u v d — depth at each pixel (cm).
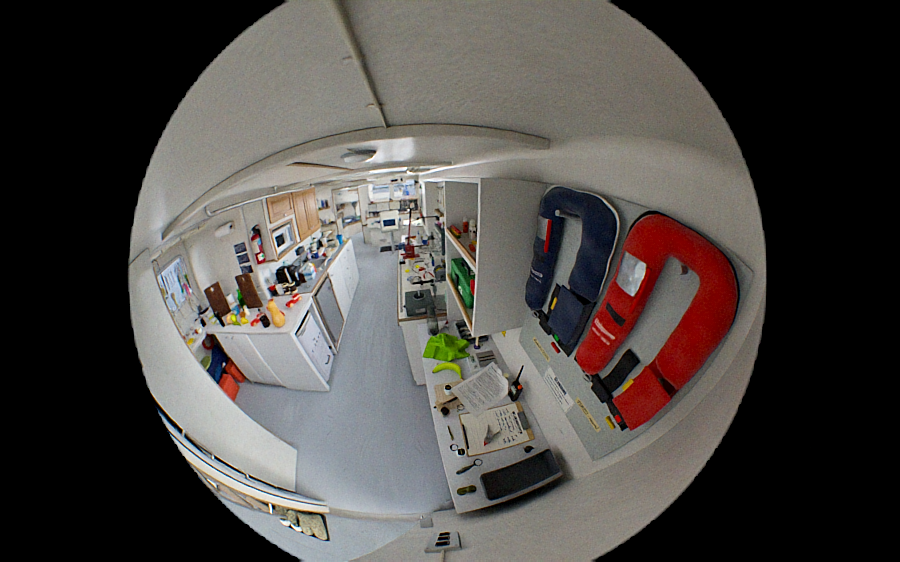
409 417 152.7
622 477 12.2
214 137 7.6
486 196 55.2
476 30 6.7
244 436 48.7
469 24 5.9
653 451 11.4
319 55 6.5
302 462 87.6
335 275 252.1
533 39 6.5
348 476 90.6
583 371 46.1
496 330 82.0
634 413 21.7
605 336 35.8
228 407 48.8
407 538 16.7
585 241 40.0
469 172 129.4
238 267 135.3
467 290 91.5
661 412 17.1
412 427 143.5
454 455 61.7
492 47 9.1
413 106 26.1
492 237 61.7
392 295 337.4
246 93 5.4
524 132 41.8
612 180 32.6
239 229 120.4
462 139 43.8
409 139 41.2
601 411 36.5
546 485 52.8
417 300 150.4
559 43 5.9
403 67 12.9
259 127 14.4
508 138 42.6
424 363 109.6
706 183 8.5
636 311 27.8
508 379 97.1
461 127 39.6
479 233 60.2
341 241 313.7
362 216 557.9
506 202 57.2
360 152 62.4
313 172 93.8
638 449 19.0
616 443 26.7
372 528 48.7
